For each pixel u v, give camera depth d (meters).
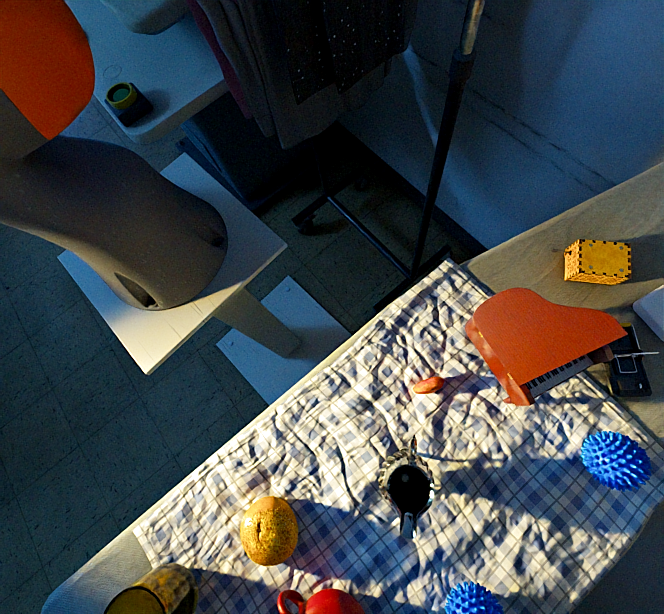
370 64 0.731
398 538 0.427
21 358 1.586
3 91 0.282
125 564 0.455
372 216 1.606
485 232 1.321
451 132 0.645
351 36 0.648
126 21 0.807
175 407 1.430
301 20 0.600
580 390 0.455
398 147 1.410
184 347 1.509
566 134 0.810
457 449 0.451
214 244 0.624
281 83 0.748
